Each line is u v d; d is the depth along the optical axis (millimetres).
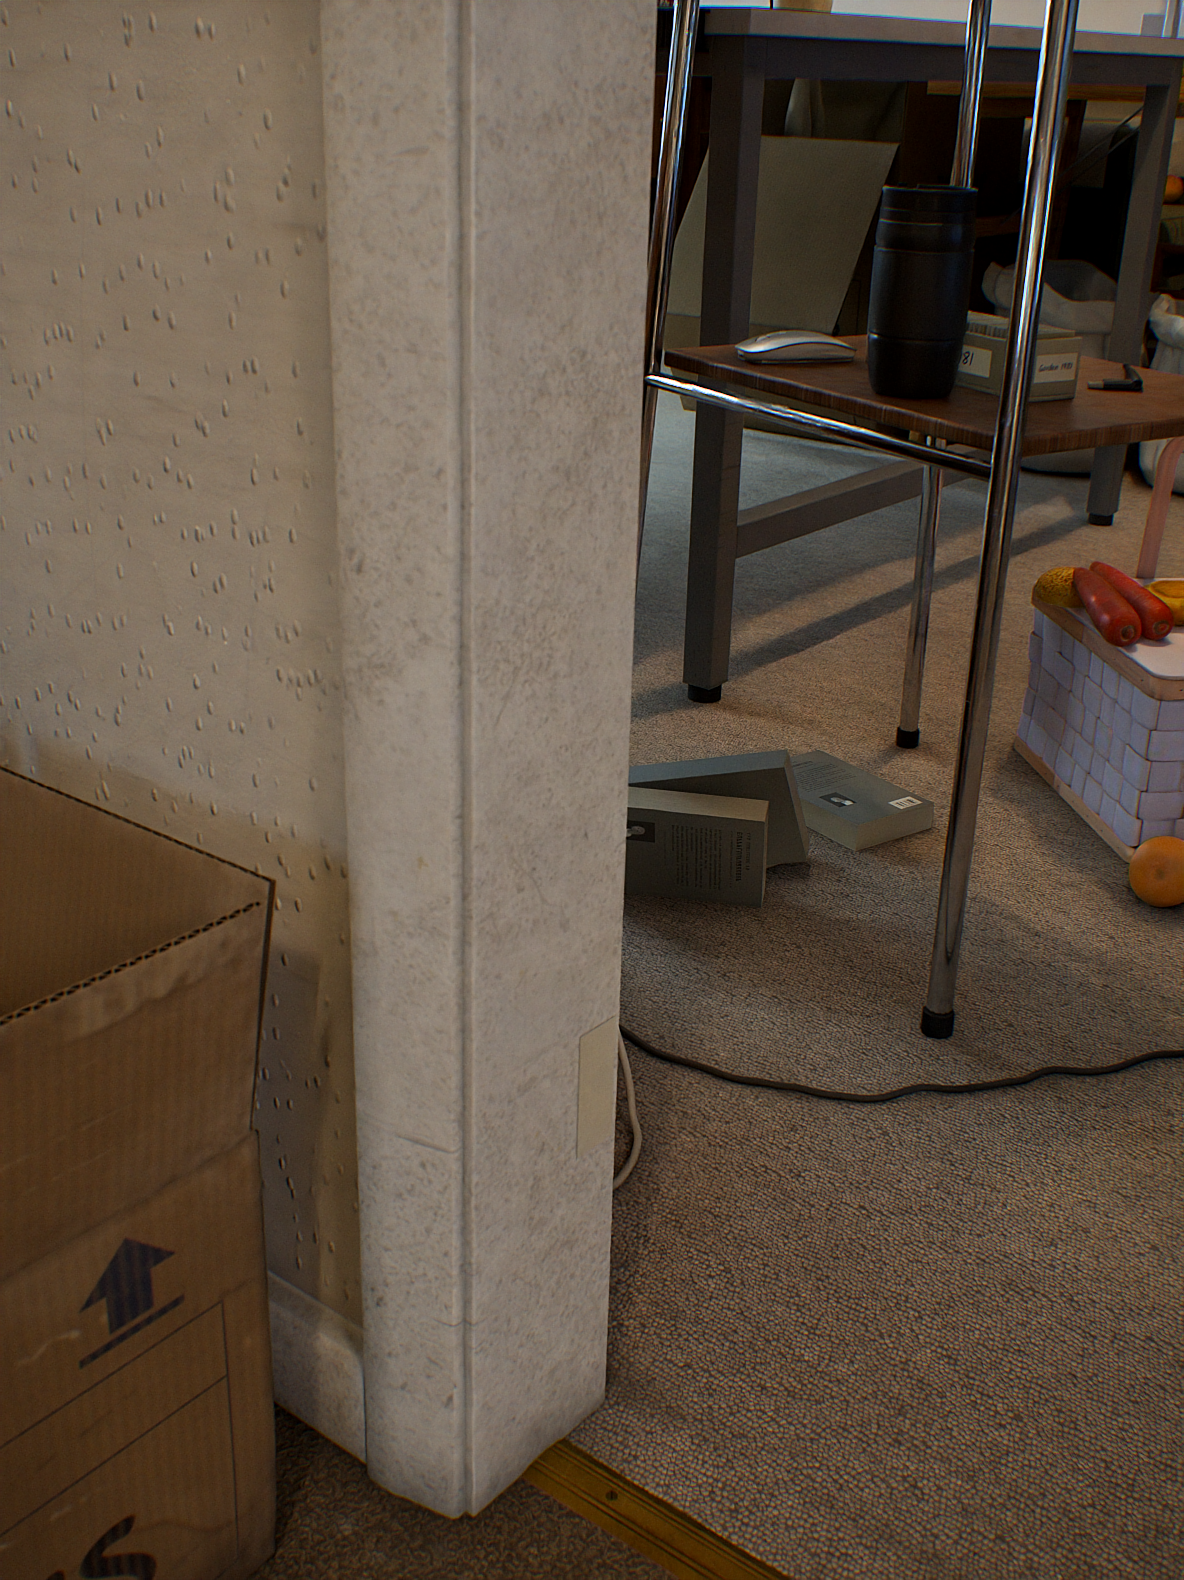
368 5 665
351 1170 926
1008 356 1253
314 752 842
